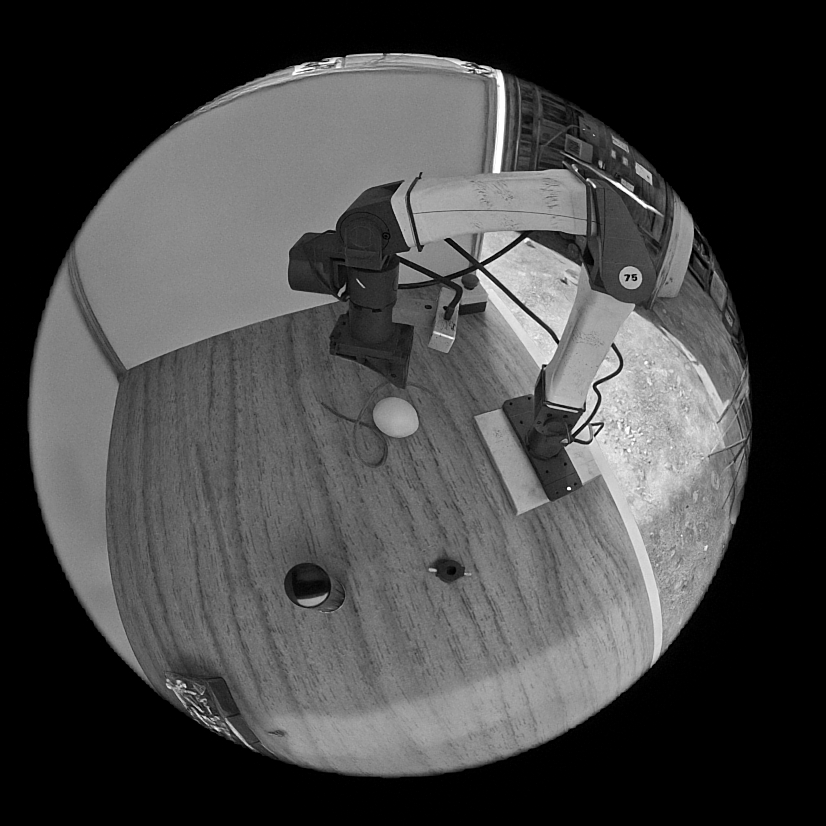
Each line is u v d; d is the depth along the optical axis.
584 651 0.385
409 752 0.301
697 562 1.022
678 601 0.930
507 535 0.512
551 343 1.794
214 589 0.458
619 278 0.248
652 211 1.476
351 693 0.377
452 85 0.388
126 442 0.603
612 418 1.523
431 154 0.550
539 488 0.535
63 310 0.394
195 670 0.365
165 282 0.593
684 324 2.031
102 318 0.567
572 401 0.422
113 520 0.503
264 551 0.500
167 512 0.526
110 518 0.504
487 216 0.266
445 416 0.633
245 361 0.714
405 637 0.430
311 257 0.354
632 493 1.299
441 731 0.329
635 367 1.723
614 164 1.554
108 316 0.574
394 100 0.420
